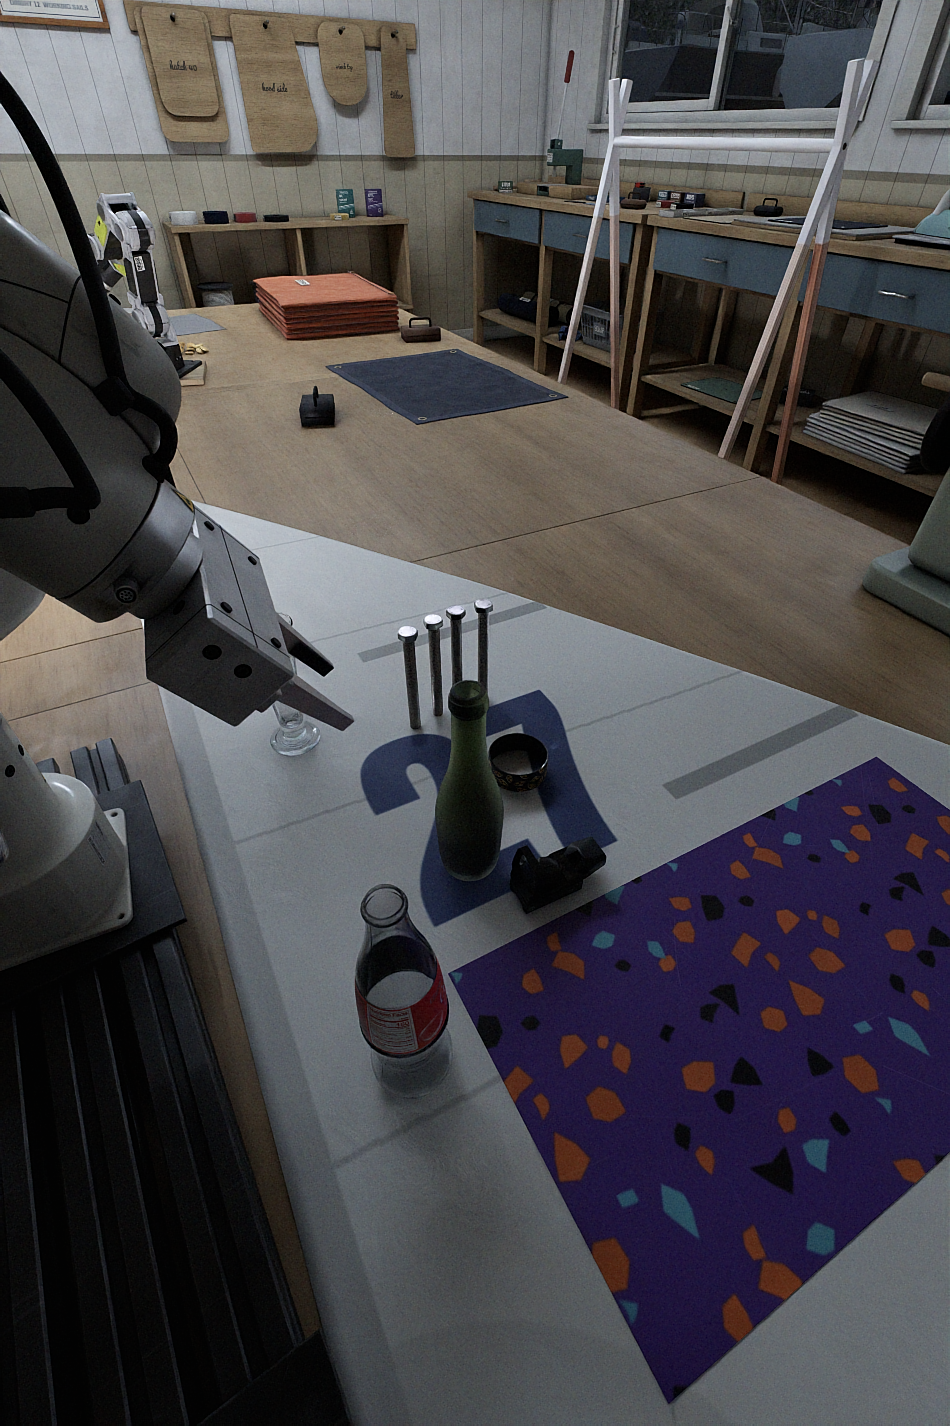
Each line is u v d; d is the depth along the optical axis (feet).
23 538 0.866
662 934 1.837
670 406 12.081
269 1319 1.139
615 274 8.679
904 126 8.115
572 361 14.437
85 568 0.924
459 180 13.579
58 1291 1.223
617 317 9.070
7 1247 1.209
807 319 6.625
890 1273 1.293
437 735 2.442
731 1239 1.329
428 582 3.276
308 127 11.793
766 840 2.088
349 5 11.237
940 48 7.746
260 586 1.237
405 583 3.267
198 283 12.519
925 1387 1.173
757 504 4.031
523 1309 1.249
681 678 2.714
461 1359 1.196
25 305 0.821
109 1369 1.091
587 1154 1.438
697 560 3.485
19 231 0.828
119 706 2.549
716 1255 1.310
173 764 2.318
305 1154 1.433
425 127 12.767
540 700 2.600
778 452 7.695
